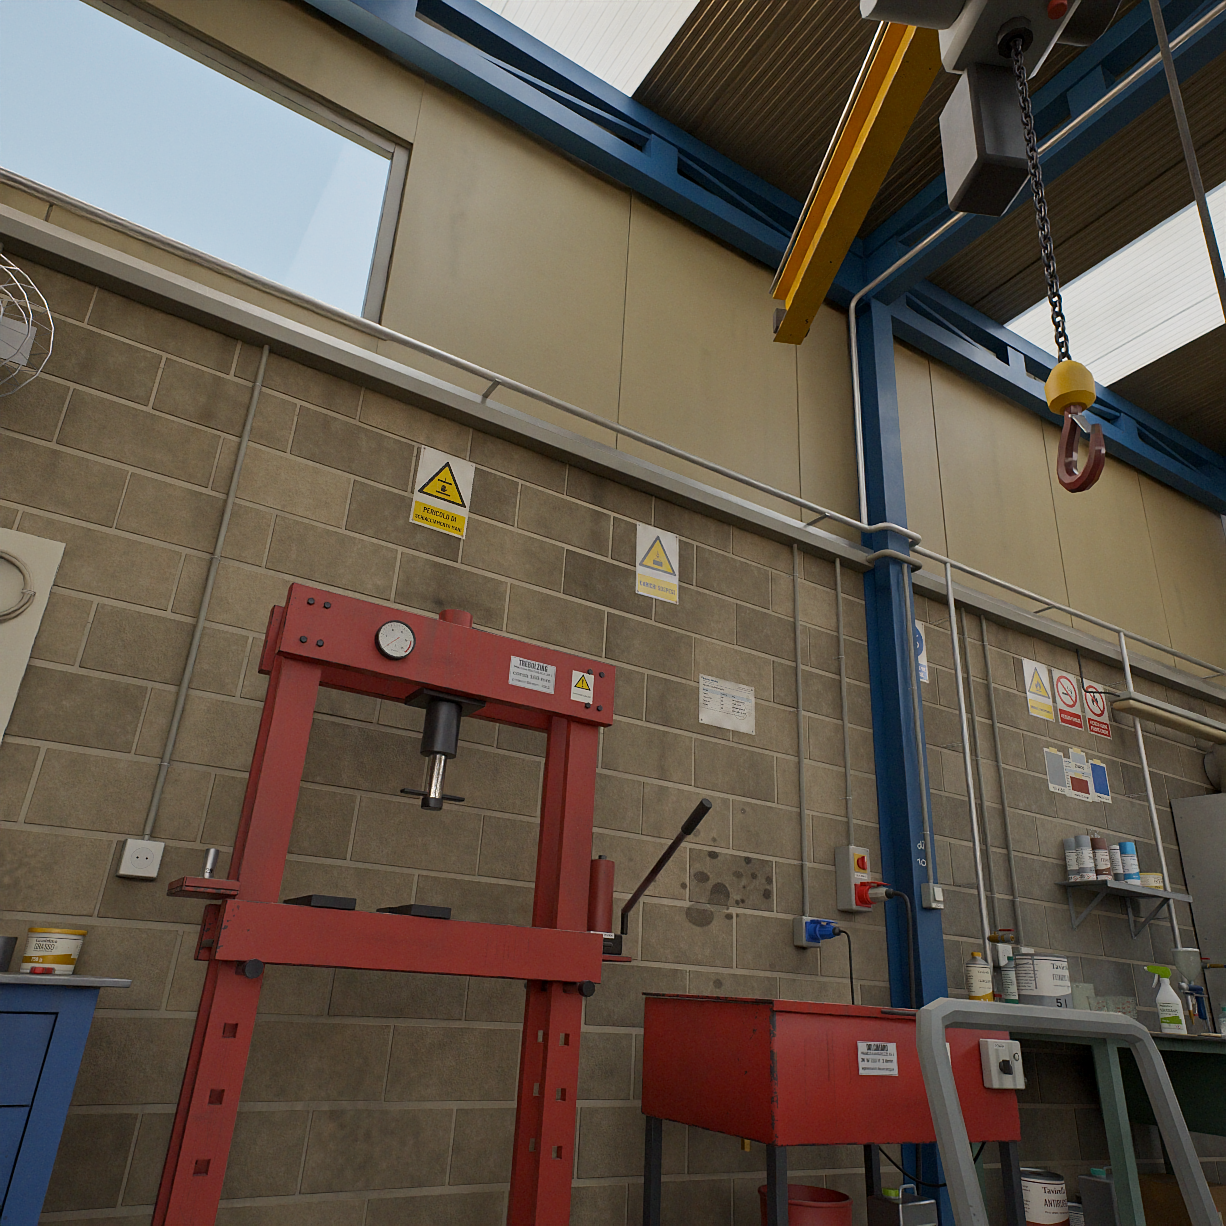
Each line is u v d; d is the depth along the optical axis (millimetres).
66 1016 1517
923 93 2353
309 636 2220
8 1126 1444
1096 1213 3091
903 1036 2454
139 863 2294
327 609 2265
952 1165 787
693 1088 2427
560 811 2614
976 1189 776
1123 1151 2953
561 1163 2202
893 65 2467
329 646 2239
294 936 1994
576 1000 2345
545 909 2499
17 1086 1462
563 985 2342
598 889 2523
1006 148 1785
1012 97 1843
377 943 2081
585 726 2609
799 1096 2223
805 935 3333
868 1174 2903
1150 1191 3588
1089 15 1843
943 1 1822
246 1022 1941
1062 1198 3260
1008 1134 2547
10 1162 1433
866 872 3550
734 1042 2340
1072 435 1471
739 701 3580
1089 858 4207
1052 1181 3267
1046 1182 3264
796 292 3018
